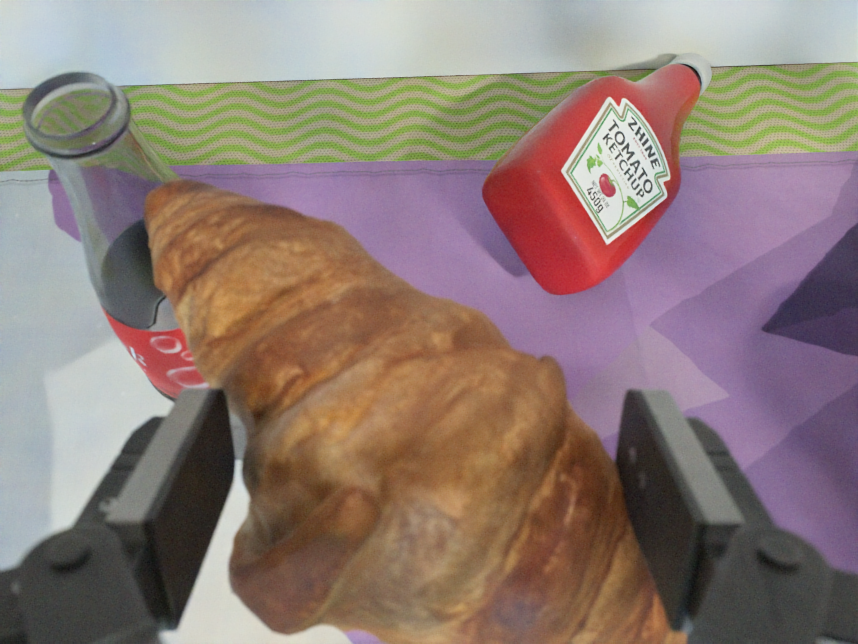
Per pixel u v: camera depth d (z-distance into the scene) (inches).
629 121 14.40
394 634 4.99
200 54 17.84
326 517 4.20
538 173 12.56
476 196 16.74
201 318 5.44
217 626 12.03
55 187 16.85
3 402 14.09
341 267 5.44
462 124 17.95
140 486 4.02
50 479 13.31
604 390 14.23
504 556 4.66
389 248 15.98
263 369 5.05
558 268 13.50
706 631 2.89
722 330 14.93
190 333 5.66
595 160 13.43
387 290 5.46
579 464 4.97
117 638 2.86
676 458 4.28
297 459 4.68
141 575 3.78
